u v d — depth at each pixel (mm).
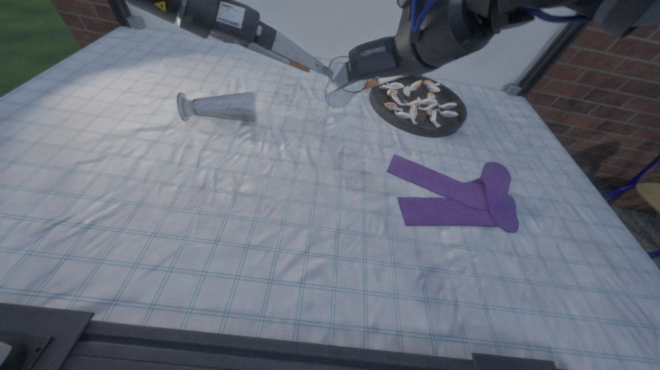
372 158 678
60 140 569
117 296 394
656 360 448
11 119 588
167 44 907
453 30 208
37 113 611
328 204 562
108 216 473
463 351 414
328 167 634
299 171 612
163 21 952
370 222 548
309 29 934
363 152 688
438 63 250
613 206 1884
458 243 545
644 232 1767
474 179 683
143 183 529
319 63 372
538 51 934
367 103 847
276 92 812
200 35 301
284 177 593
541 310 477
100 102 667
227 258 455
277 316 408
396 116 763
